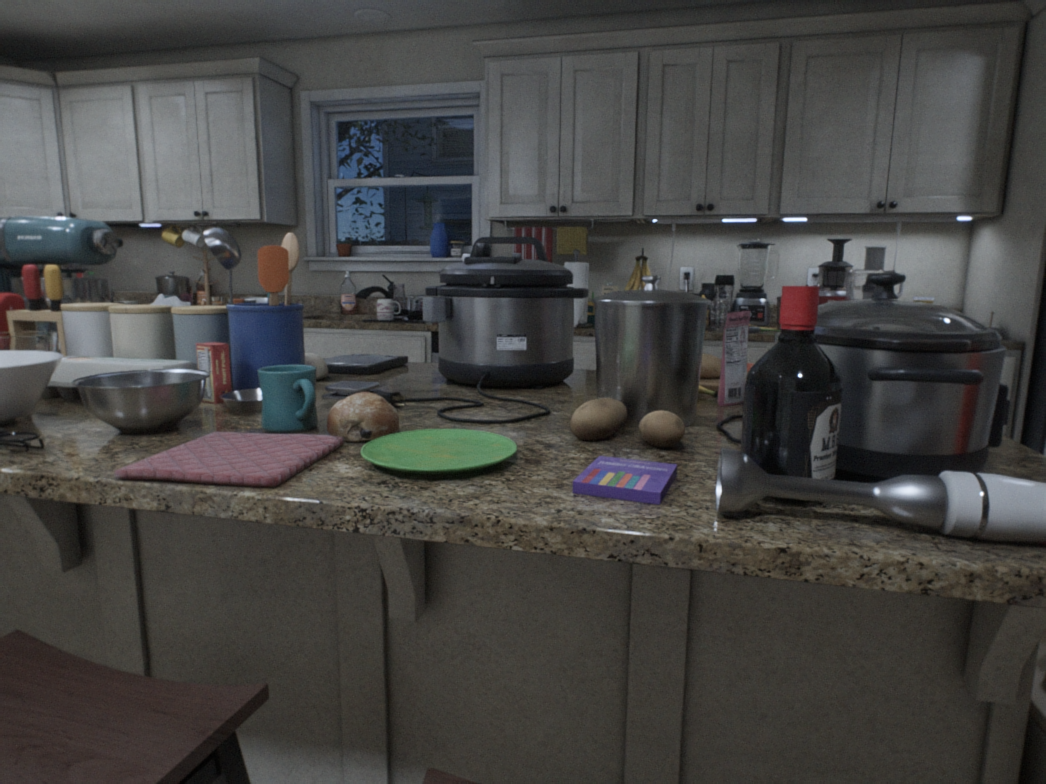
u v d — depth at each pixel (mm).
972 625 827
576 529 617
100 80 3644
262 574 1090
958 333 693
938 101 2733
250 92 3438
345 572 1037
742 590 906
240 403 1084
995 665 794
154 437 929
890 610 865
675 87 2959
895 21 2723
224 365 1175
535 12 3262
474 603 1006
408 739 1075
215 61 3428
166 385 912
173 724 781
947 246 3099
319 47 3653
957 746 873
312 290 3904
